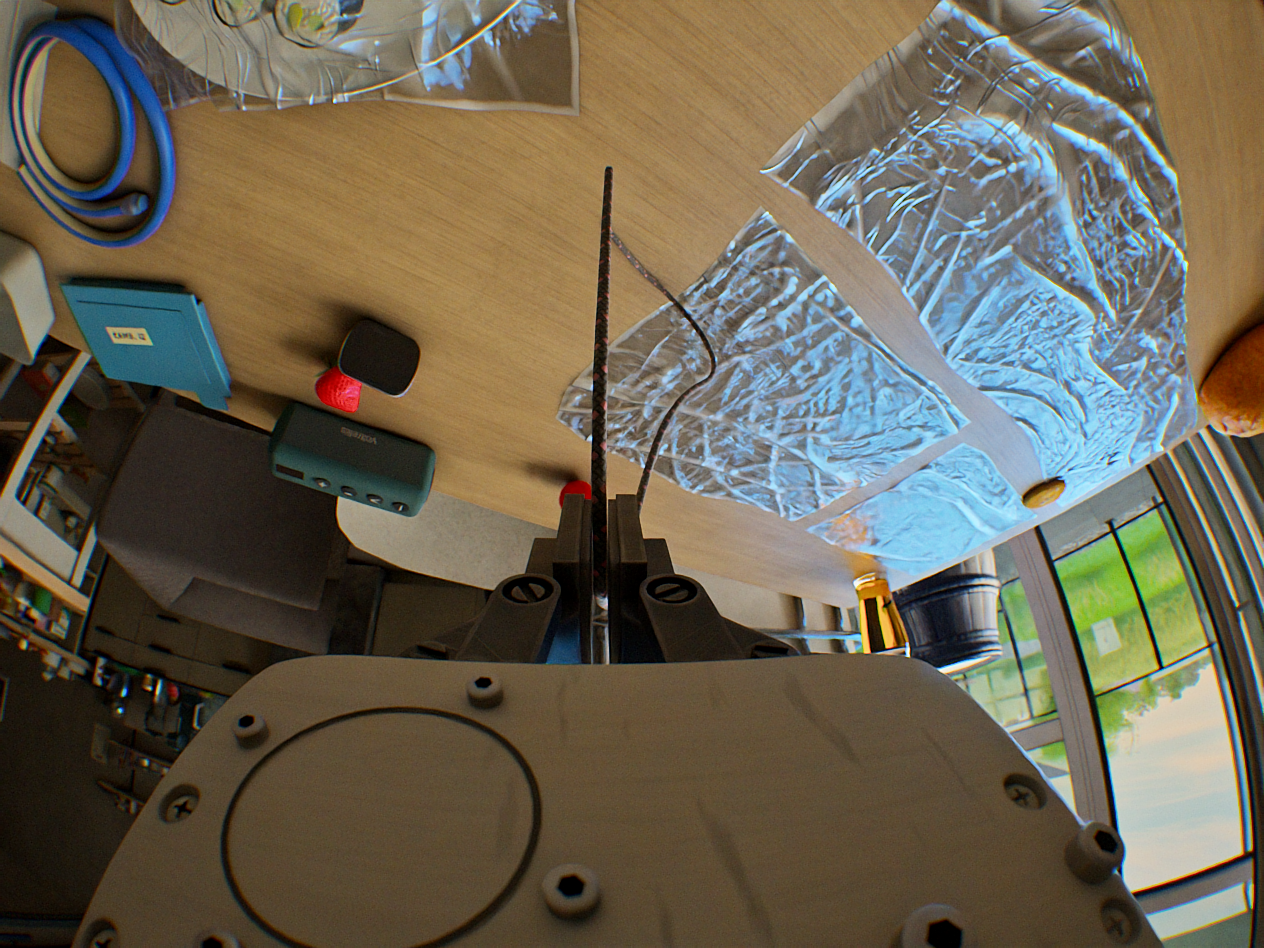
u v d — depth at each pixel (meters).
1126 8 0.151
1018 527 0.770
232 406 0.434
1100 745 1.375
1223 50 0.136
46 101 0.132
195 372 0.372
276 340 0.372
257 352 0.380
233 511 1.061
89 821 1.515
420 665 0.056
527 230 0.320
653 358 0.425
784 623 1.297
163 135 0.196
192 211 0.257
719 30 0.217
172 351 0.346
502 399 0.457
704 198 0.307
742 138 0.272
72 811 1.482
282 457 0.405
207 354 0.358
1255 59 0.123
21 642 0.682
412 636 2.423
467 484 0.572
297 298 0.341
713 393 0.464
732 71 0.237
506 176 0.286
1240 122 0.175
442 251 0.326
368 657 0.057
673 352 0.420
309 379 0.415
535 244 0.329
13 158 0.146
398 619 2.462
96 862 1.354
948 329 0.401
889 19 0.203
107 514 0.831
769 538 0.721
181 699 2.096
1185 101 0.186
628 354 0.419
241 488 1.101
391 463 0.466
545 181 0.291
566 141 0.270
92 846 1.412
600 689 0.054
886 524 0.710
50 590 0.750
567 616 0.090
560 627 0.088
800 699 0.053
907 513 0.685
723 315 0.389
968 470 0.598
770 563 0.799
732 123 0.264
